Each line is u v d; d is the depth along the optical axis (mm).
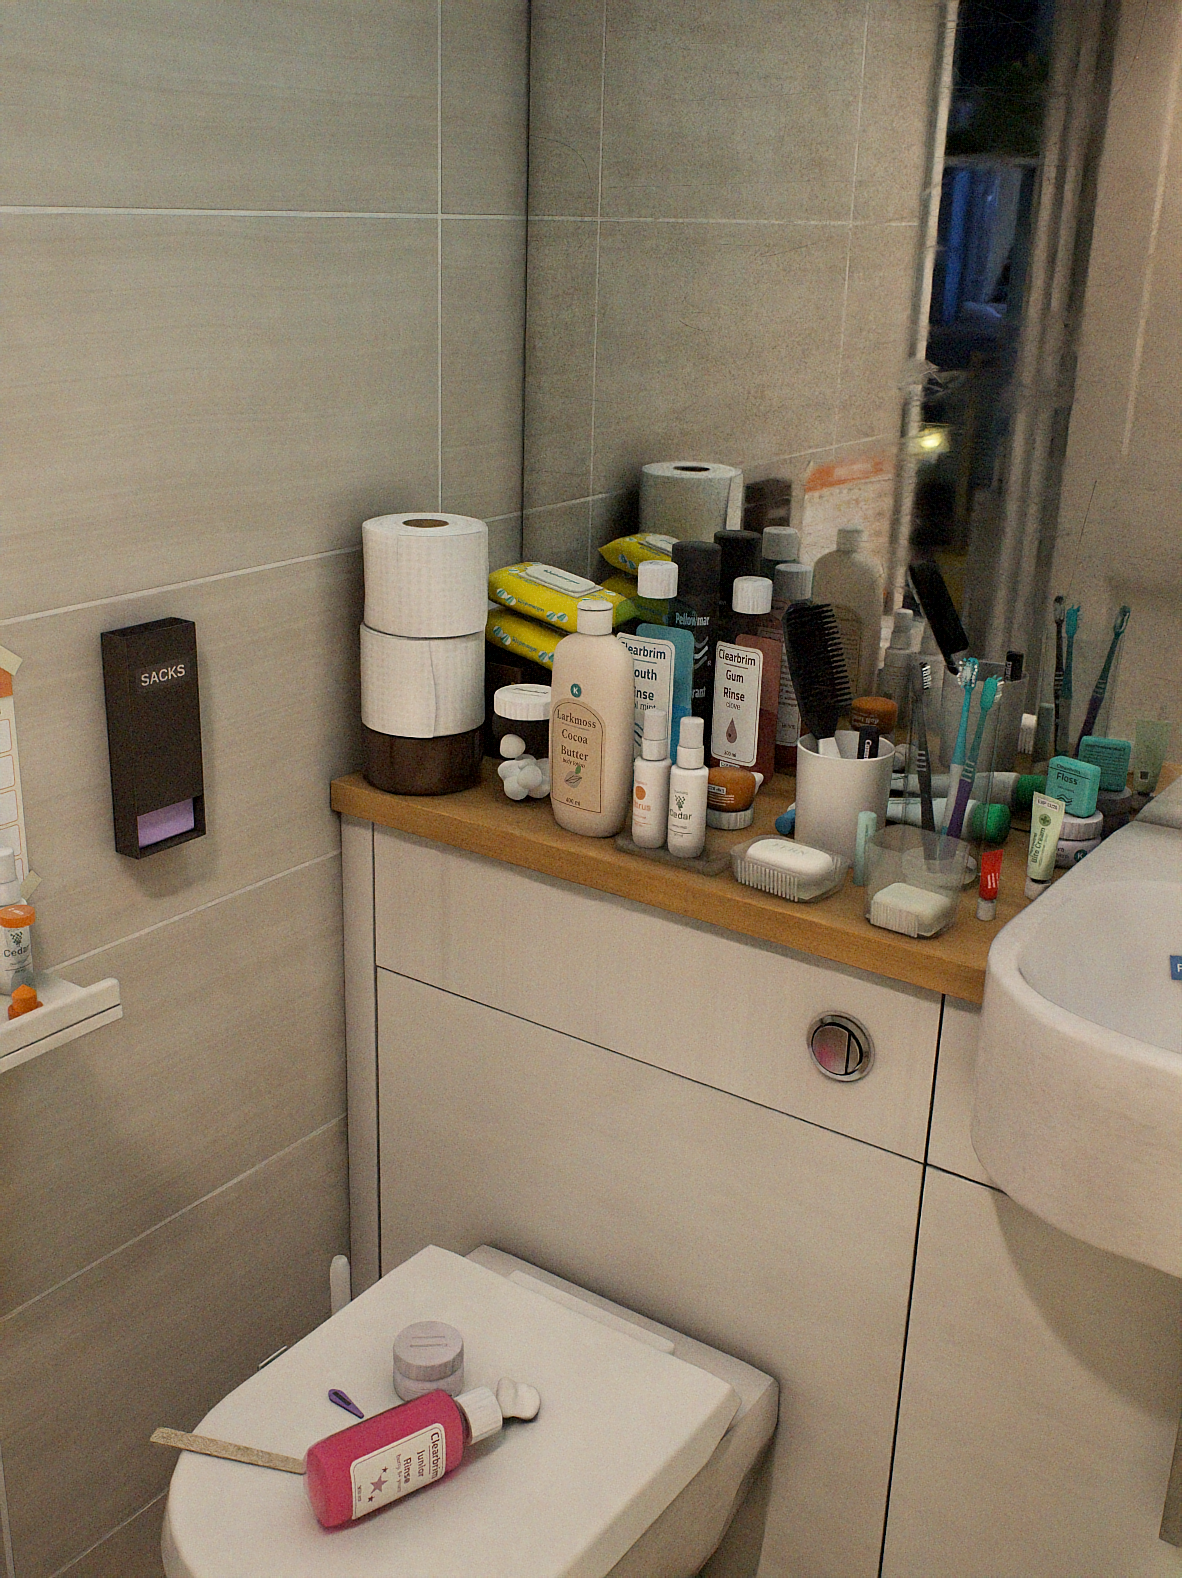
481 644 1634
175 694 1445
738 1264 1549
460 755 1641
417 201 1606
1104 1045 1110
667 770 1494
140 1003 1530
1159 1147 1103
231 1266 1716
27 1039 1258
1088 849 1502
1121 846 1458
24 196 1254
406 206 1595
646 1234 1607
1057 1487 1407
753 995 1459
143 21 1307
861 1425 1513
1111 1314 1334
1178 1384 1315
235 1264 1720
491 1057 1667
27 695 1353
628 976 1536
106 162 1307
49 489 1328
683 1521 1423
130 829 1445
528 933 1595
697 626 1678
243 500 1502
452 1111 1721
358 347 1582
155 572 1436
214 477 1468
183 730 1462
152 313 1375
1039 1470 1413
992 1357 1411
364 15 1498
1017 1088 1181
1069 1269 1346
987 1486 1449
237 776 1571
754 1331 1559
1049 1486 1411
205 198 1394
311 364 1536
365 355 1592
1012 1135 1193
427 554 1557
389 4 1520
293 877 1667
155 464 1411
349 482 1611
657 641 1605
